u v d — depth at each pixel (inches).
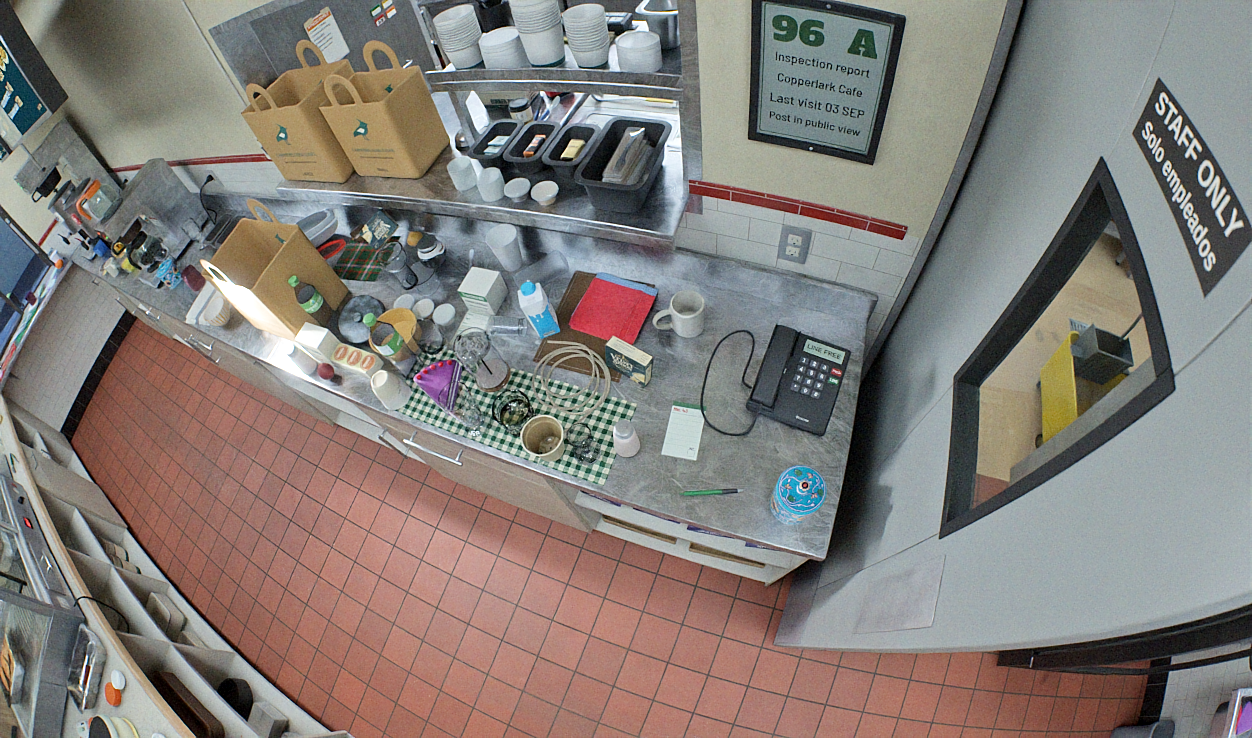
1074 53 13.82
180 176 77.04
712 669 63.50
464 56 40.50
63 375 101.06
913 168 32.26
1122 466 10.14
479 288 52.19
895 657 59.14
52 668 32.29
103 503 82.48
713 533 54.04
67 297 98.52
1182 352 8.00
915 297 42.08
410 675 67.69
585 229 45.69
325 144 49.99
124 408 107.02
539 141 48.75
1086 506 11.59
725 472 42.46
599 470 44.18
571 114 73.09
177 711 44.56
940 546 23.29
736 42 29.86
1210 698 24.24
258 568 79.26
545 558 75.22
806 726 56.80
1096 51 11.88
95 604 43.06
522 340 52.22
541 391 48.91
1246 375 5.18
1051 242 17.19
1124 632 8.02
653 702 62.25
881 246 40.07
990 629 15.04
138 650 46.72
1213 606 4.59
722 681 62.38
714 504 41.24
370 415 58.22
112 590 58.00
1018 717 48.59
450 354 52.67
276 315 50.31
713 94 34.33
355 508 83.36
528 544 76.67
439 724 63.32
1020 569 14.59
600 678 65.02
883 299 45.33
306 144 50.26
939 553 23.10
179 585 78.56
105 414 107.71
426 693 66.03
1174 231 8.47
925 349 36.02
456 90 42.21
